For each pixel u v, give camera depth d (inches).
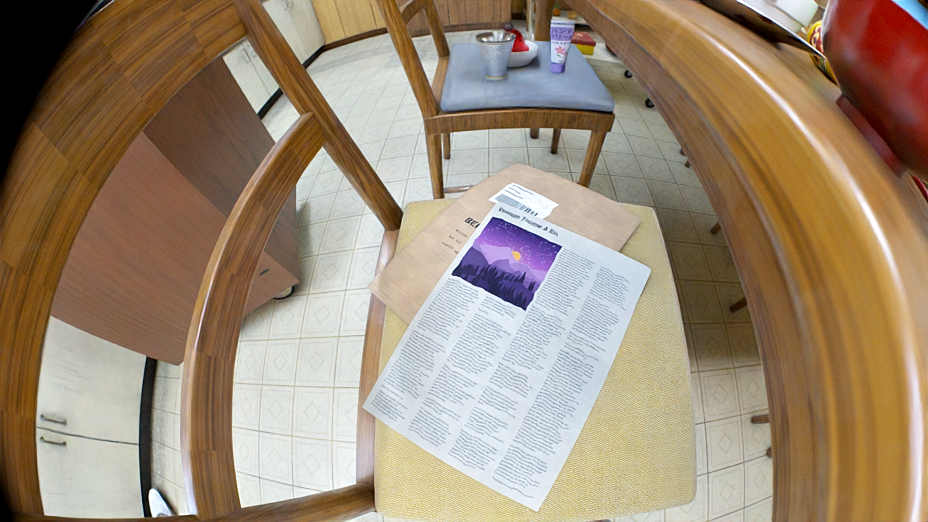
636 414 11.37
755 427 27.89
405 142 40.57
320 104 7.55
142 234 10.34
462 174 37.91
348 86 49.46
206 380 5.09
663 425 11.22
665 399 11.55
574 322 12.33
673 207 37.03
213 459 4.75
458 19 54.52
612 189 37.51
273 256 22.79
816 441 3.20
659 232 14.16
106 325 11.30
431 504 10.23
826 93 2.32
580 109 19.39
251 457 26.05
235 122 16.89
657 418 11.31
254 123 21.01
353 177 11.21
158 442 24.75
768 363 4.65
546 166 38.56
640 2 3.03
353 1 47.31
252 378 28.99
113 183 5.56
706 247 35.13
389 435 10.99
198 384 4.78
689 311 32.17
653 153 40.71
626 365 11.97
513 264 13.08
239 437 26.65
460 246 13.34
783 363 4.22
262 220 7.10
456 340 12.01
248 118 19.54
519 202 14.15
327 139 8.93
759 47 2.38
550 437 11.08
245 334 30.70
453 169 38.26
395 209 14.30
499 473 10.65
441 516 10.12
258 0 2.73
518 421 11.19
